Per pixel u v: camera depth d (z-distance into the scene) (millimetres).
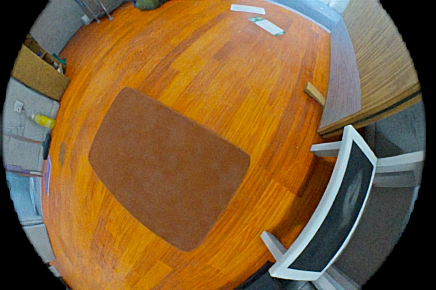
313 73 401
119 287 222
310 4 603
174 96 413
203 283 259
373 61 108
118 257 287
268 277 238
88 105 458
